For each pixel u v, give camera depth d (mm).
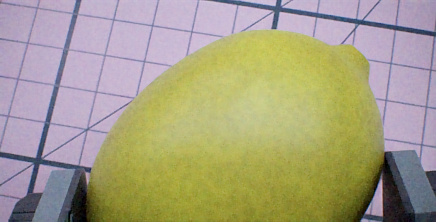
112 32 290
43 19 292
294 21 290
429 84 283
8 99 284
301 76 226
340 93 228
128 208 224
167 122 225
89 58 288
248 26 290
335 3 292
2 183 275
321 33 289
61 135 280
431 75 284
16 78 286
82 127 280
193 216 219
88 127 280
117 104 283
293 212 221
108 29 291
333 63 233
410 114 280
